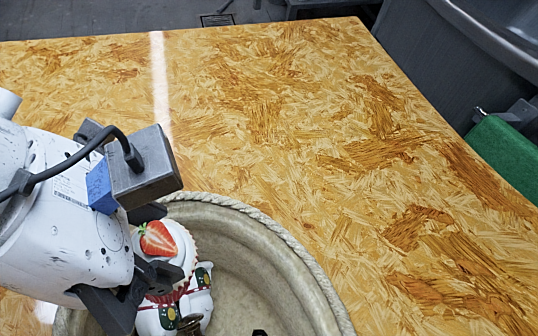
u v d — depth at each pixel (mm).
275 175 774
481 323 601
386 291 620
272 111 899
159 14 2730
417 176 760
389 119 866
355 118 872
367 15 2567
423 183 749
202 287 560
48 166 247
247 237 506
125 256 261
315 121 871
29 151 235
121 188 239
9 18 2790
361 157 796
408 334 585
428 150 803
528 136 974
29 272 219
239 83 974
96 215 257
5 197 194
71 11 2820
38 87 1004
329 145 821
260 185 759
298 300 499
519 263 658
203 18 2662
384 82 951
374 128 849
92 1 2910
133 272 262
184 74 1011
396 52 1345
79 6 2866
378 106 895
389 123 857
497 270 648
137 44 1119
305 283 451
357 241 674
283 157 805
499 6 1426
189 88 970
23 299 633
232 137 849
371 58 1018
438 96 1172
